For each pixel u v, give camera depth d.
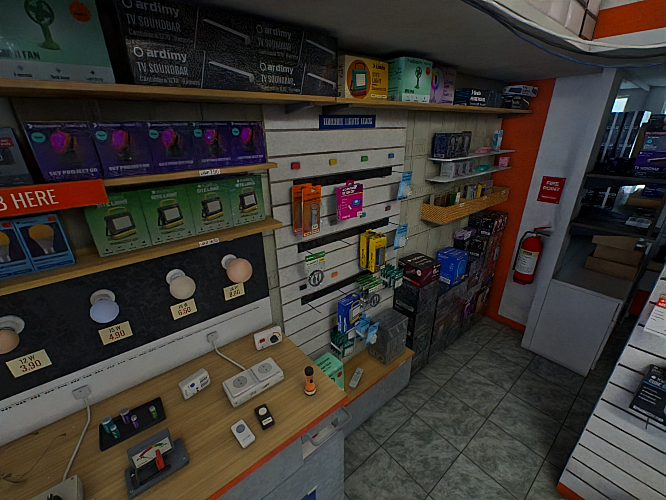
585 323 2.109
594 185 1.928
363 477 1.593
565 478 1.457
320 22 0.914
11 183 0.645
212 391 1.061
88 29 0.622
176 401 1.024
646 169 1.727
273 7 0.793
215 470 0.813
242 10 0.809
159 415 0.969
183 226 0.917
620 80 1.795
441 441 1.769
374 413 1.953
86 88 0.633
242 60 0.834
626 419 1.194
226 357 1.208
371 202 1.618
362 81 1.161
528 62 1.535
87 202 0.694
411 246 2.048
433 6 0.803
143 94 0.730
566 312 2.186
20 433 0.902
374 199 1.627
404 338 1.991
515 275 2.465
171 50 0.721
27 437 0.905
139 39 0.676
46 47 0.593
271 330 1.265
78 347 0.932
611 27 1.269
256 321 1.363
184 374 1.137
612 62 1.546
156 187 0.838
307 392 1.033
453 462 1.656
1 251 0.669
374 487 1.547
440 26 0.966
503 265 2.668
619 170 1.873
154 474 0.782
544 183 2.257
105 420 0.901
